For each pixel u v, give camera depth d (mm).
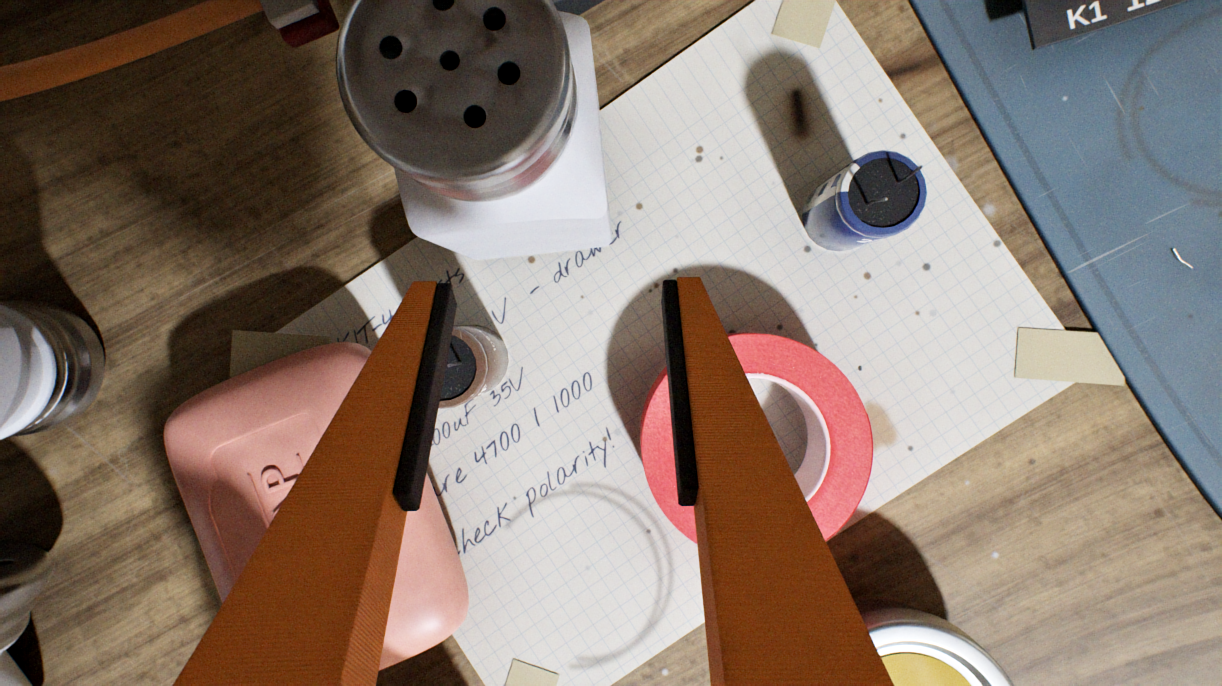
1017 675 206
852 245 191
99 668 214
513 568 209
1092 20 189
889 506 207
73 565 214
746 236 207
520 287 209
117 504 214
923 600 206
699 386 82
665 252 207
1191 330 201
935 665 184
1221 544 204
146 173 213
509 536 209
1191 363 201
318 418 184
